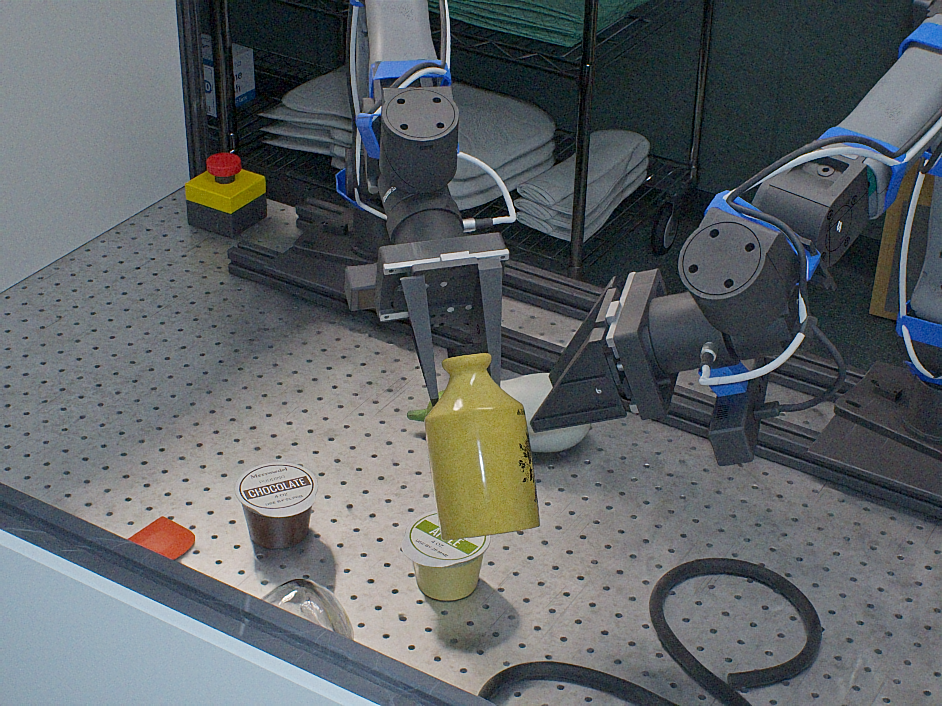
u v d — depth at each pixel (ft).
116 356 5.668
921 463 5.038
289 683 1.721
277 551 4.812
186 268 6.185
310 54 13.746
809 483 5.141
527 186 10.947
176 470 5.131
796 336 3.743
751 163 11.984
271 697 1.749
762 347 3.837
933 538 4.924
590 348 3.920
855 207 3.903
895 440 5.132
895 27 10.940
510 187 11.431
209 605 1.830
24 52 5.749
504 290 6.048
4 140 5.792
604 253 10.995
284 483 4.817
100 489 5.042
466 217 12.583
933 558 4.846
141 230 6.426
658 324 3.896
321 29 13.561
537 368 5.584
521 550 4.838
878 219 11.644
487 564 4.782
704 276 3.631
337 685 1.713
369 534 4.886
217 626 1.782
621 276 11.875
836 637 4.551
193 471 5.128
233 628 1.778
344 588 4.681
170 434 5.291
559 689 4.385
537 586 4.705
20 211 5.967
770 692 4.367
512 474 4.106
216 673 1.783
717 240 3.653
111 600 1.826
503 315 5.947
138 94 6.333
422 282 4.214
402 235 4.374
